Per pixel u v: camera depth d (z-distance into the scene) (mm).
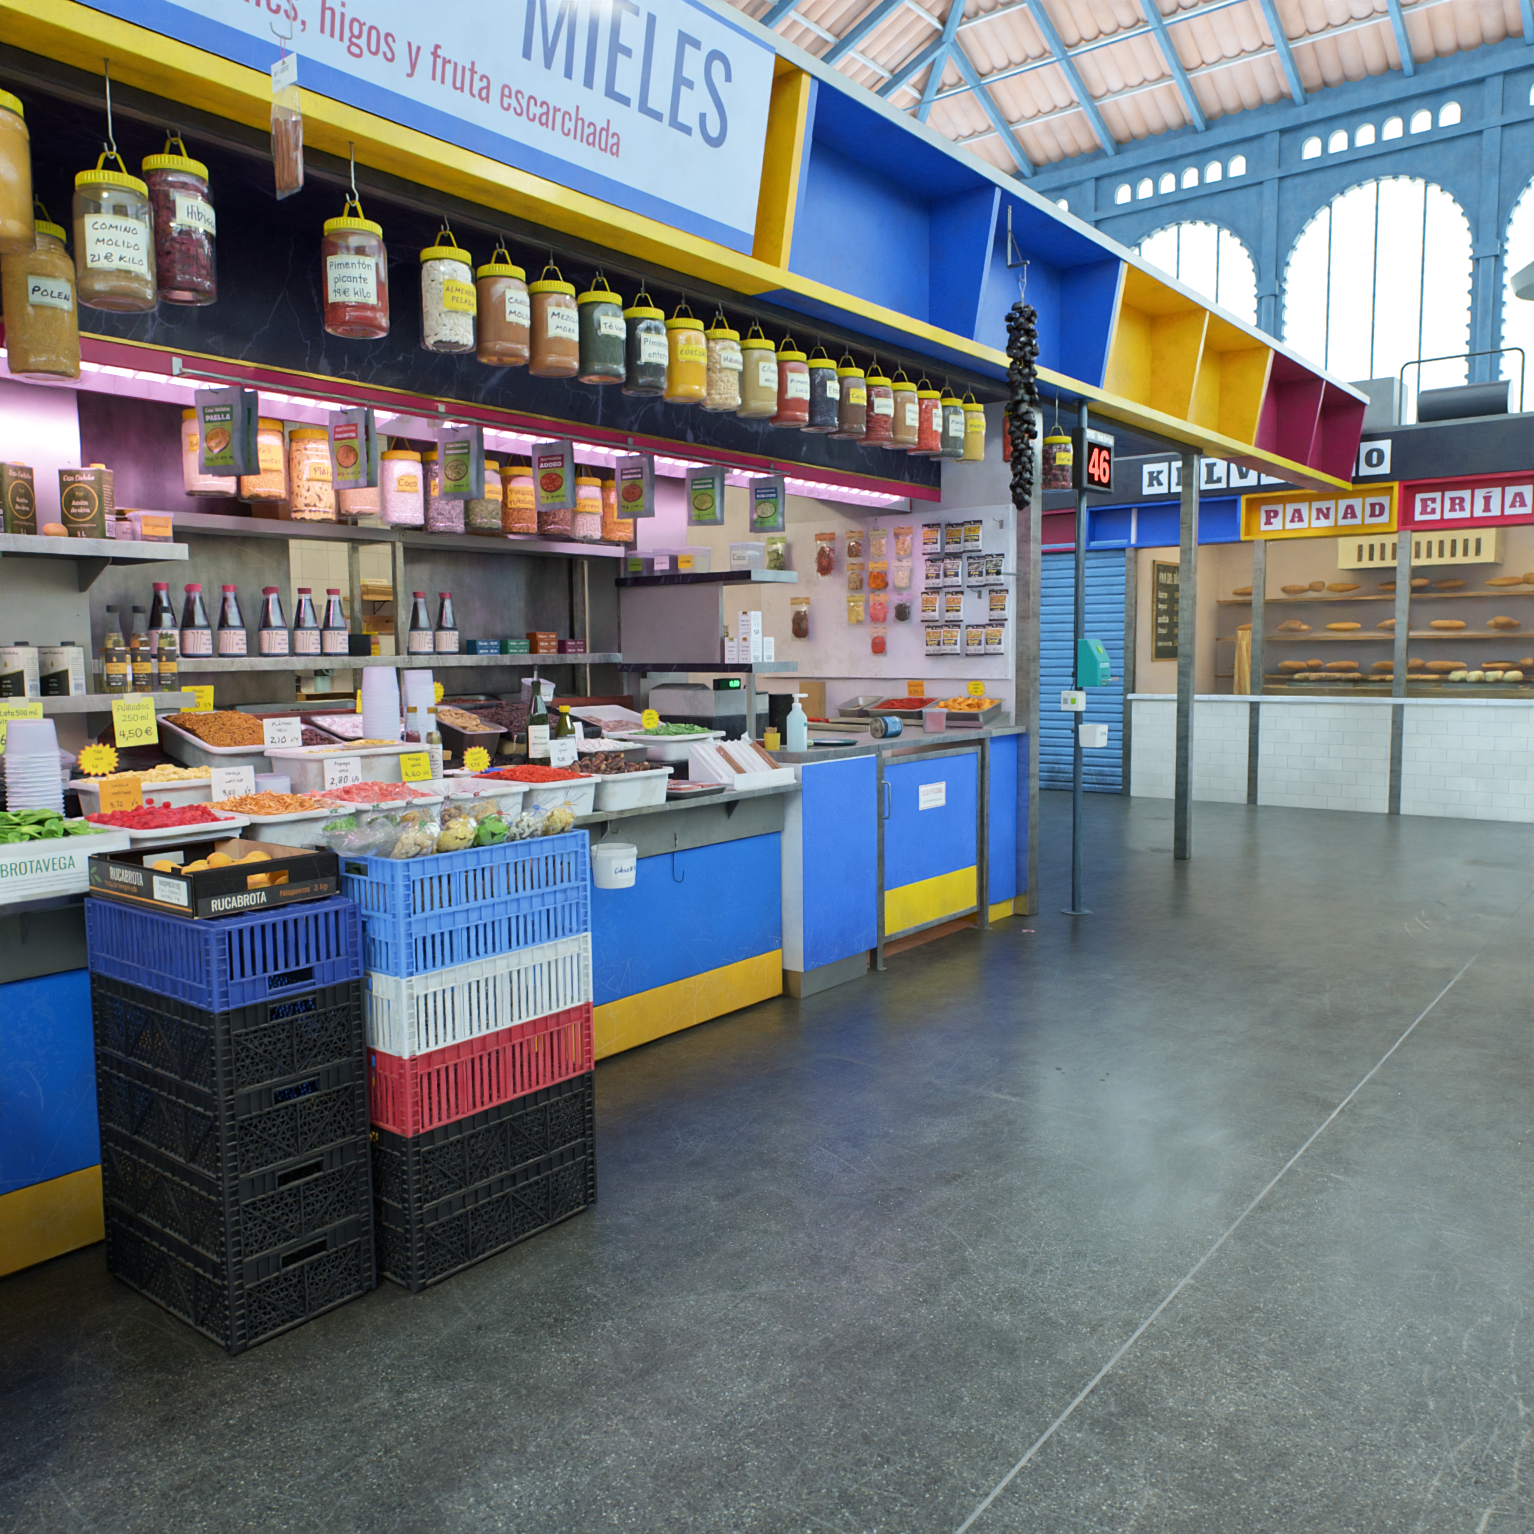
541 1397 2134
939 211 4866
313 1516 1846
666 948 4063
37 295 2679
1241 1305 2408
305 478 3698
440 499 3704
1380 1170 3016
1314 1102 3466
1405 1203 2837
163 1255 2402
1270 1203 2844
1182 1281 2500
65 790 3133
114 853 2471
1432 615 10964
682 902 4114
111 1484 1922
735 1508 1854
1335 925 5631
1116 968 4923
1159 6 14519
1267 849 7725
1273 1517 1823
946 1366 2214
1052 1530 1801
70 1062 2626
